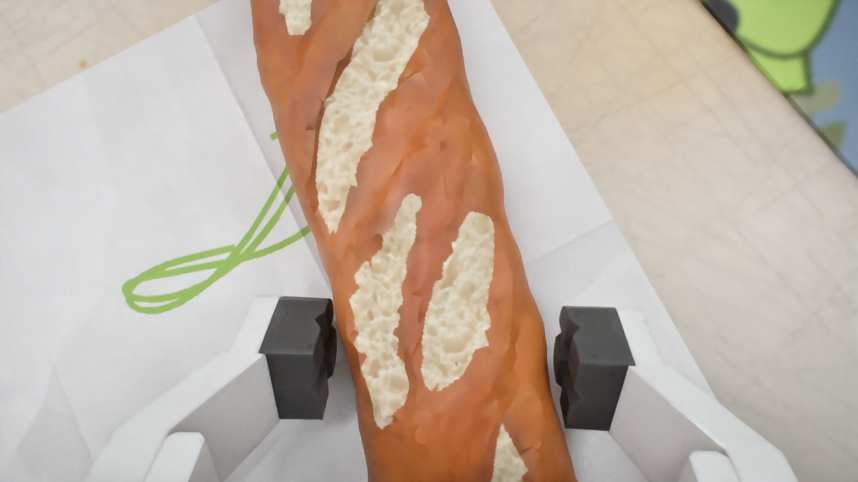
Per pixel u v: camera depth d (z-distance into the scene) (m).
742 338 0.121
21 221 0.132
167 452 0.079
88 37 0.137
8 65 0.137
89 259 0.130
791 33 0.127
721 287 0.123
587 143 0.128
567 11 0.131
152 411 0.086
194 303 0.128
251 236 0.129
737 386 0.120
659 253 0.124
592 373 0.098
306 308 0.107
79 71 0.136
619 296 0.123
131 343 0.128
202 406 0.087
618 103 0.128
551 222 0.126
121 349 0.128
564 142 0.128
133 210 0.131
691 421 0.086
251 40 0.134
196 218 0.130
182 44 0.135
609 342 0.100
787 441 0.119
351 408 0.124
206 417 0.089
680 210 0.125
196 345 0.127
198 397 0.088
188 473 0.077
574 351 0.100
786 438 0.119
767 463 0.079
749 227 0.124
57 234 0.131
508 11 0.132
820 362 0.120
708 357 0.121
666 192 0.126
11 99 0.136
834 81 0.125
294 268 0.128
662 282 0.123
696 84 0.128
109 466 0.078
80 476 0.125
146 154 0.132
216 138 0.132
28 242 0.132
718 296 0.123
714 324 0.122
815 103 0.125
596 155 0.127
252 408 0.099
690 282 0.123
